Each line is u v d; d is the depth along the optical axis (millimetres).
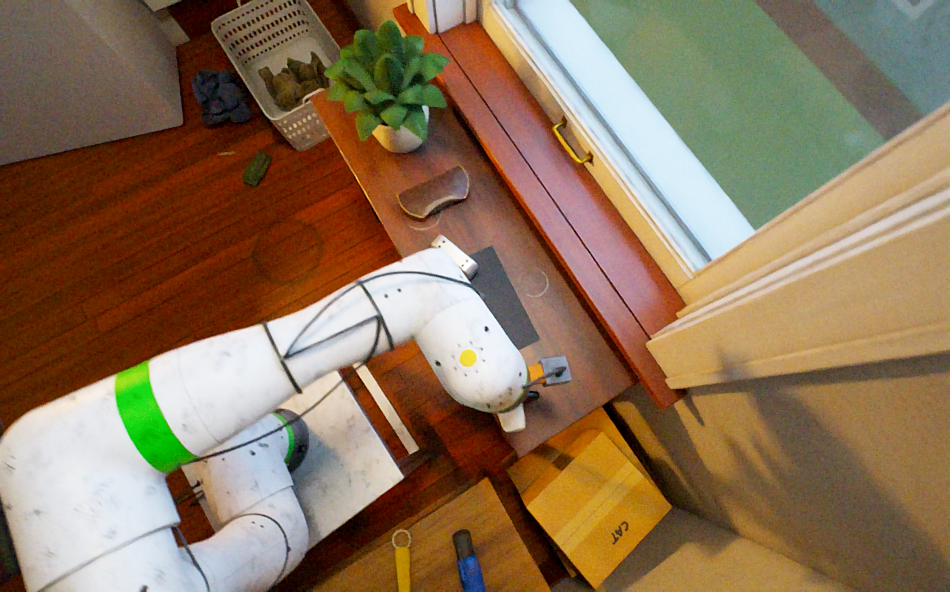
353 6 1880
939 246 343
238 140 1977
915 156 444
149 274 1822
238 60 2004
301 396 1102
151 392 490
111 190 1918
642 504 1154
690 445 1050
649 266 983
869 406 511
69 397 494
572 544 1131
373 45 961
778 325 547
